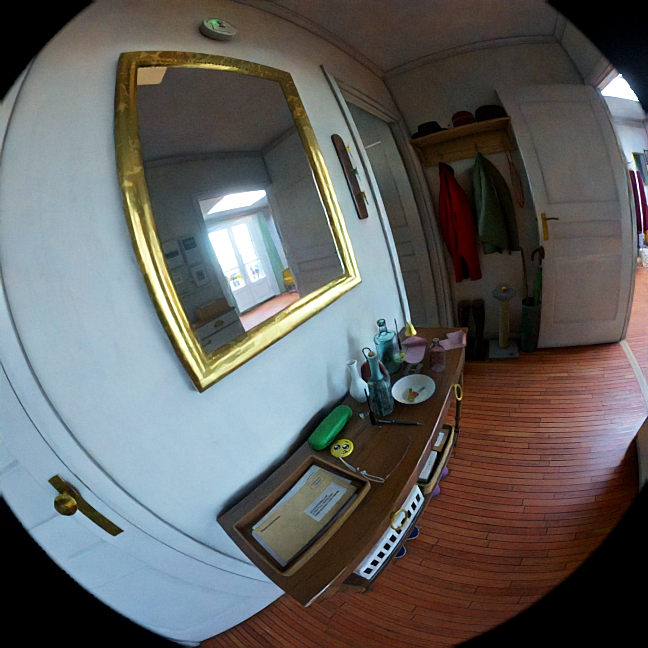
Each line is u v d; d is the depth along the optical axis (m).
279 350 0.537
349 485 0.377
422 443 0.431
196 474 0.345
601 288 0.804
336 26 0.679
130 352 0.298
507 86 0.776
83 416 0.208
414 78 1.196
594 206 0.677
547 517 0.294
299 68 0.615
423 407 0.537
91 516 0.130
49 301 0.187
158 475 0.285
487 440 0.925
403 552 0.513
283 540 0.268
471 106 1.069
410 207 1.702
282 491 0.396
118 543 0.140
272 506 0.361
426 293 1.919
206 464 0.367
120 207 0.282
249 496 0.398
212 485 0.364
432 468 0.752
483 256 1.565
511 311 1.541
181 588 0.168
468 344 1.839
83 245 0.235
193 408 0.372
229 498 0.384
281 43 0.539
